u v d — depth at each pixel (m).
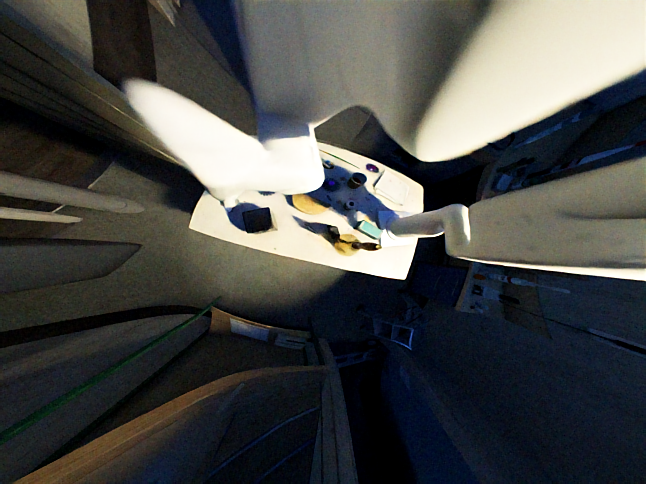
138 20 1.019
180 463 0.402
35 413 0.427
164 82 1.024
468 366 0.950
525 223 0.120
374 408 1.361
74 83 0.545
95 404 0.613
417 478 1.226
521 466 0.820
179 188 0.989
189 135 0.059
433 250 1.738
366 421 1.358
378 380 1.502
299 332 0.999
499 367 0.873
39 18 0.842
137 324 0.836
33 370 0.716
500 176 0.843
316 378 0.504
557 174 0.957
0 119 0.881
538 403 0.822
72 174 0.893
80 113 0.679
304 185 0.140
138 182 0.934
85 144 0.913
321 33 0.060
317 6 0.057
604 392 0.745
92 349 0.750
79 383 0.661
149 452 0.385
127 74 0.948
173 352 0.706
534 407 0.829
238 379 0.428
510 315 0.842
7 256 0.733
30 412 0.626
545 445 0.833
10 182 0.738
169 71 1.038
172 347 0.724
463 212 0.206
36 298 0.869
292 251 0.439
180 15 1.091
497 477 0.748
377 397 1.491
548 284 0.807
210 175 0.072
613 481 0.768
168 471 0.398
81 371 0.689
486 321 0.903
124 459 0.377
